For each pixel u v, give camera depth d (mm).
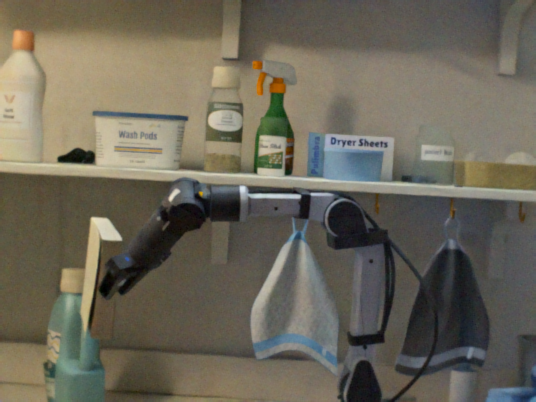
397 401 2575
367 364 2059
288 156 2573
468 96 2666
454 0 2659
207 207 2048
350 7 2664
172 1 2671
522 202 2447
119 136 2453
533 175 2429
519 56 2660
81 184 2690
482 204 2674
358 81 2670
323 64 2670
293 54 2670
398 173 2675
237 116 2443
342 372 2134
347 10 2664
